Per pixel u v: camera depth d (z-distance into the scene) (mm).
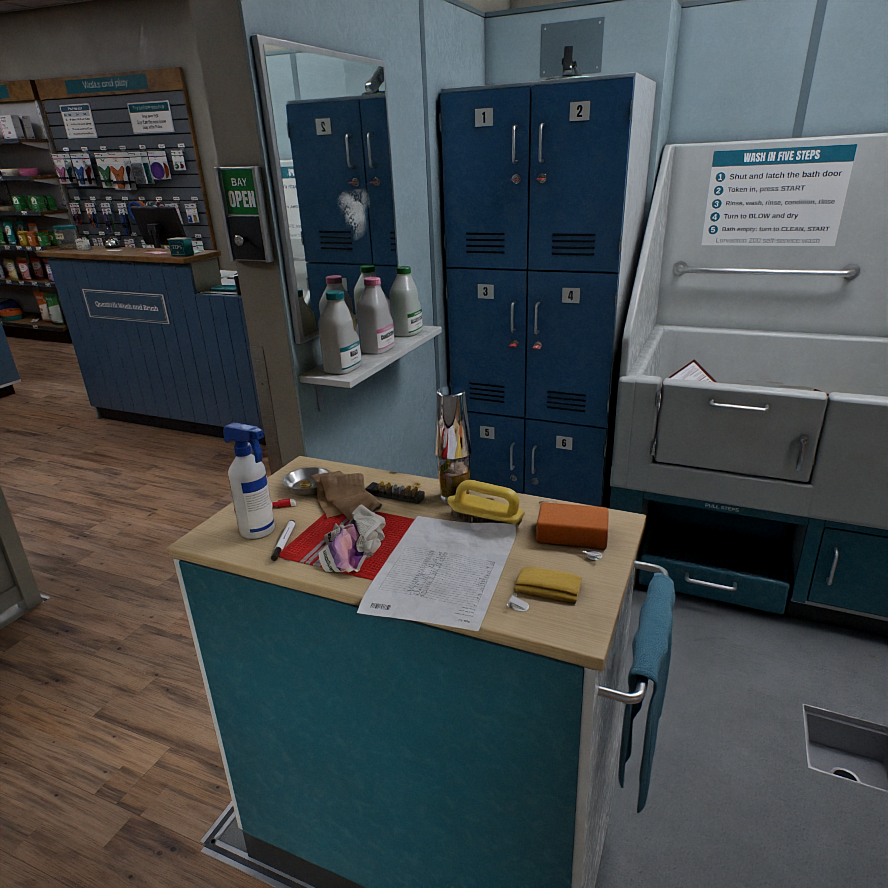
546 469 2470
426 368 2310
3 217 6456
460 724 1108
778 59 2317
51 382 5167
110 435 4125
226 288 3699
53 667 2248
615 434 2271
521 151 2054
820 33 2246
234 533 1287
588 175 2003
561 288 2173
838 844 1599
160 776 1835
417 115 2002
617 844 1609
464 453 1309
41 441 4076
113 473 3620
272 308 1554
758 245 2528
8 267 6293
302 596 1143
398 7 1822
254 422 3803
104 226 5992
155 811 1739
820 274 2430
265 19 1356
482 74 2416
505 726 1065
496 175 2114
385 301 1744
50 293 6625
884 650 2179
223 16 1316
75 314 4047
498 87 2024
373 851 1372
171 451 3864
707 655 2178
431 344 2322
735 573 2314
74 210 5955
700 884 1521
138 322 3857
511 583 1105
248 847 1597
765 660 2150
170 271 3602
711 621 2330
